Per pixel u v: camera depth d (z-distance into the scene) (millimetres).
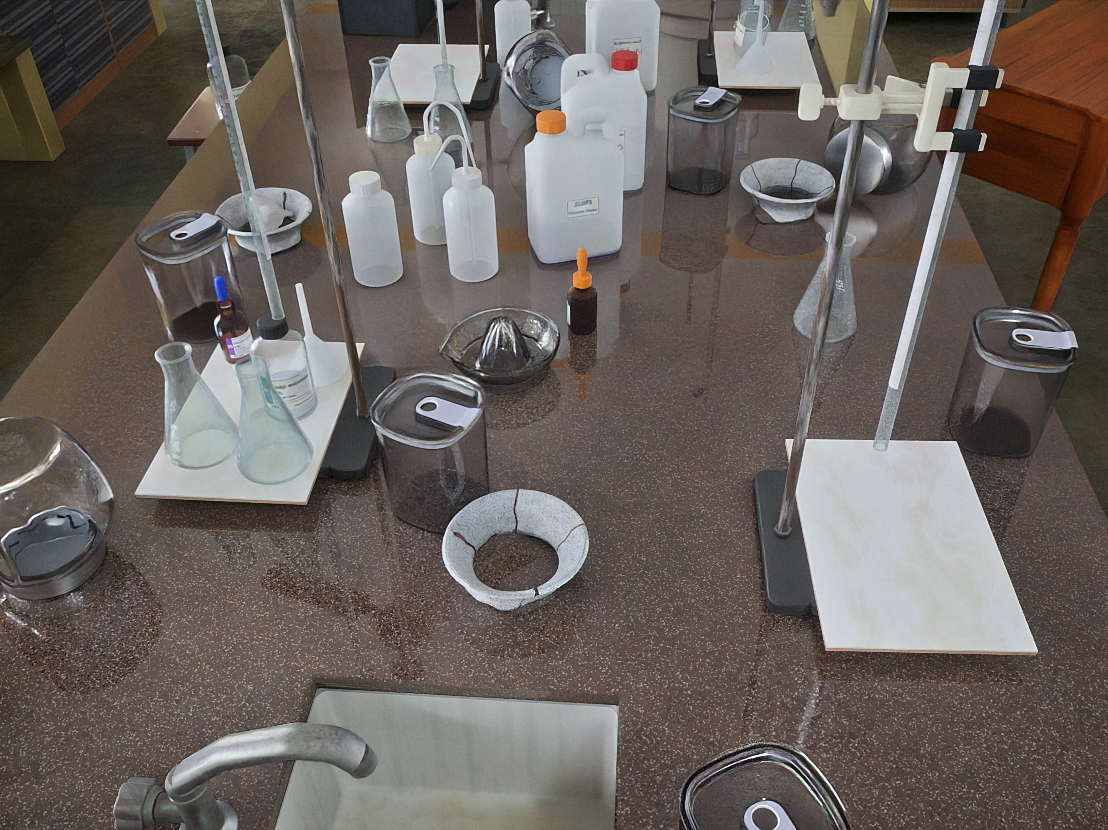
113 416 1293
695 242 1592
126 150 3942
